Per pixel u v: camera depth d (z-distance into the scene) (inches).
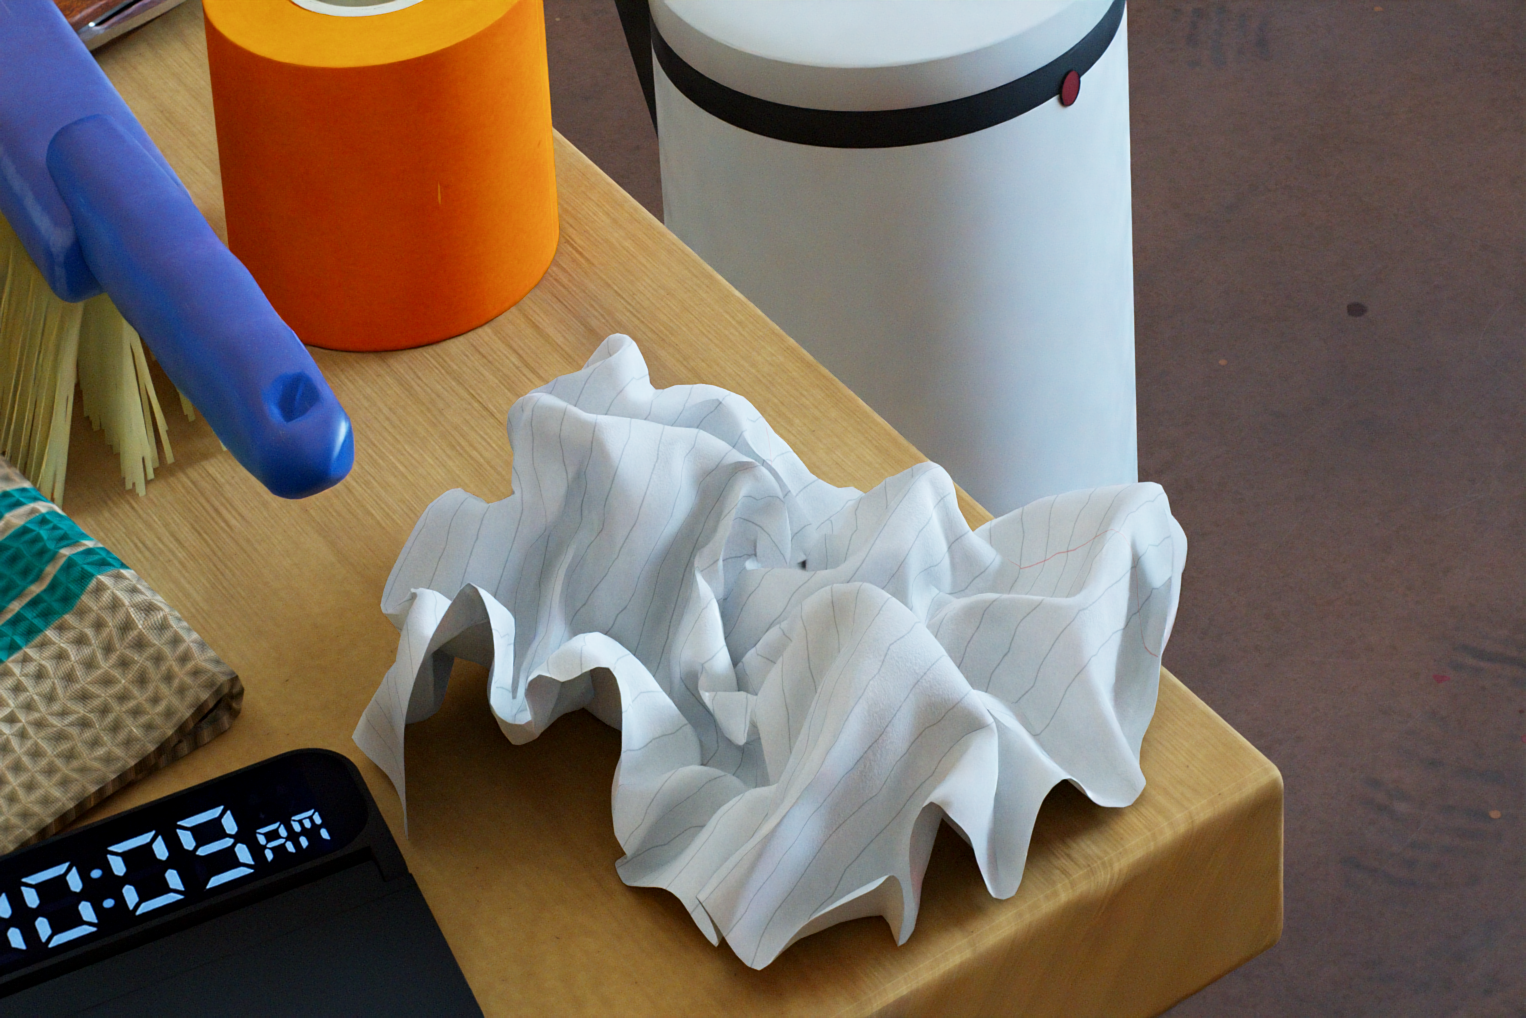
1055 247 89.09
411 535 36.63
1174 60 122.60
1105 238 90.49
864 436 39.50
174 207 37.27
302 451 34.35
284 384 34.87
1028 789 34.47
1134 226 116.15
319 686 37.20
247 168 40.88
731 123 87.98
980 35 86.46
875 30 86.64
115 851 34.96
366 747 36.03
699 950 34.27
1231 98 120.82
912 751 34.26
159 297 36.25
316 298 40.98
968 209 87.63
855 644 34.29
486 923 34.69
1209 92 121.15
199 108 44.80
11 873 34.82
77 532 38.04
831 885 34.15
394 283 40.79
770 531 37.00
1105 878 34.69
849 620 34.74
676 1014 33.71
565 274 41.91
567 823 35.58
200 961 33.75
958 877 34.73
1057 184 88.57
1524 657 100.92
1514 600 102.59
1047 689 35.60
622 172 120.01
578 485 36.49
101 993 33.55
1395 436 107.98
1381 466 107.06
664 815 34.98
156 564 38.73
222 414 35.15
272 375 34.89
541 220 41.69
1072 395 90.79
